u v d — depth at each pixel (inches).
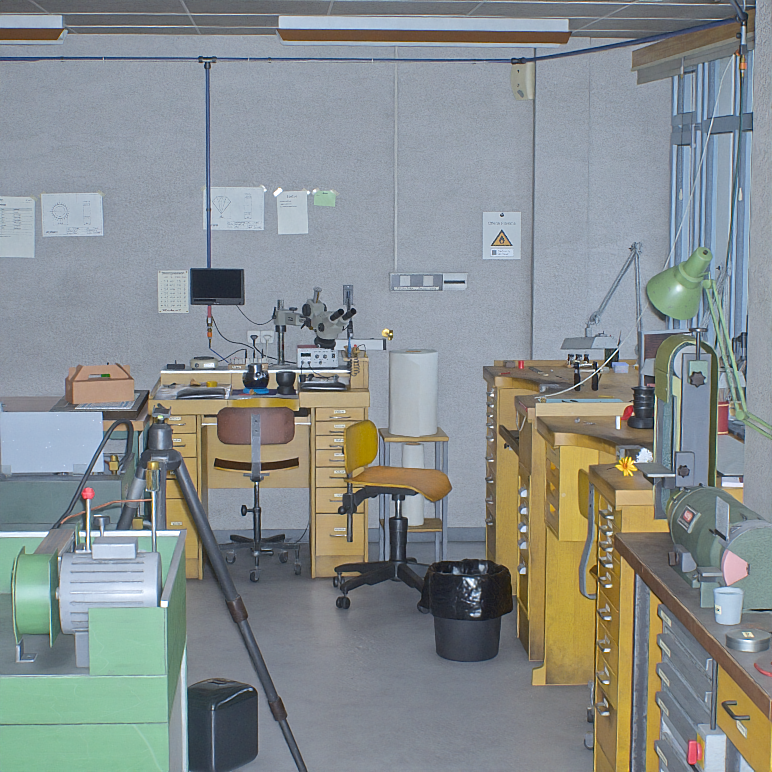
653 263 338.35
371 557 327.45
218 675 249.59
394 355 310.96
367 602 292.83
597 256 337.46
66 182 329.12
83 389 305.73
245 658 258.49
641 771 185.86
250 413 303.41
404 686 244.56
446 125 332.46
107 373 310.17
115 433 300.87
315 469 307.73
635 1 260.99
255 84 329.16
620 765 190.41
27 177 328.52
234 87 328.98
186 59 325.06
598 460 228.20
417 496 315.06
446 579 254.98
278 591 300.37
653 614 188.53
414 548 335.49
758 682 130.01
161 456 181.09
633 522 187.11
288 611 286.58
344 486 308.07
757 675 131.85
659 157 335.87
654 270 338.53
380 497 321.35
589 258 337.41
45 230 329.92
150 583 121.67
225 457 333.28
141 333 333.56
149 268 332.13
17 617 121.27
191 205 331.18
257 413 303.48
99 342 333.25
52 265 330.86
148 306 333.01
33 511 211.18
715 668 145.09
